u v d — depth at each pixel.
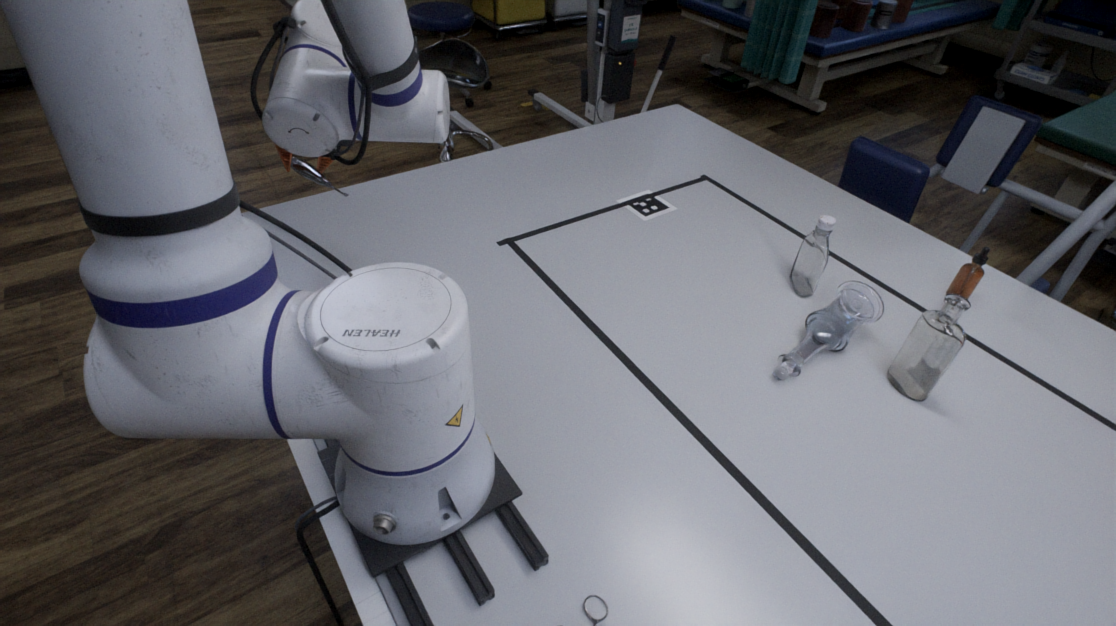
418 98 0.815
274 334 0.569
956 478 0.840
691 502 0.791
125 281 0.499
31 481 1.664
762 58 3.211
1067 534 0.782
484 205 1.325
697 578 0.715
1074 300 2.520
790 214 1.358
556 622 0.669
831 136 3.655
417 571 0.705
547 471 0.817
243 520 1.607
